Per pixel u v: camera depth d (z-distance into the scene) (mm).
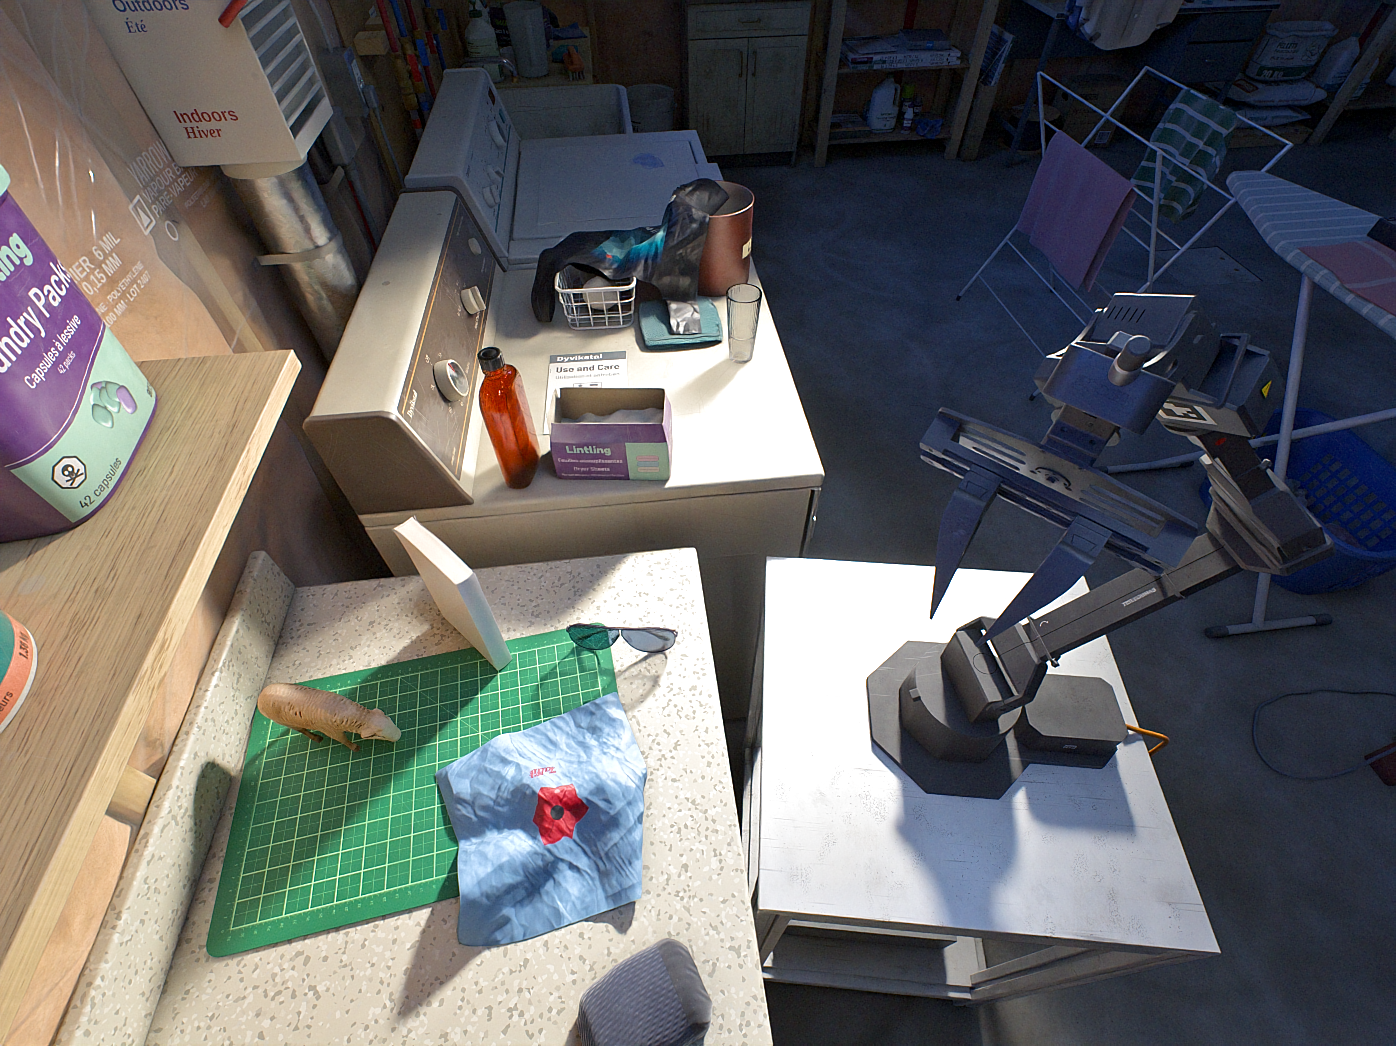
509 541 1029
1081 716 780
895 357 2700
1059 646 682
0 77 586
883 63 3558
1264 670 1777
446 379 961
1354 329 2812
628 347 1210
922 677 783
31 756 333
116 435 457
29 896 292
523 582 947
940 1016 1296
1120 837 743
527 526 1007
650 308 1264
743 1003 627
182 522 434
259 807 744
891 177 3835
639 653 871
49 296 416
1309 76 4293
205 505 443
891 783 783
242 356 553
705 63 3441
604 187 1645
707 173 1697
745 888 691
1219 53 3567
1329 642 1831
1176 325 364
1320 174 3830
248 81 749
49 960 545
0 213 389
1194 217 3489
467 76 1684
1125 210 2112
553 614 911
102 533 428
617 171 1707
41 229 634
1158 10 2126
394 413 838
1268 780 1588
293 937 662
